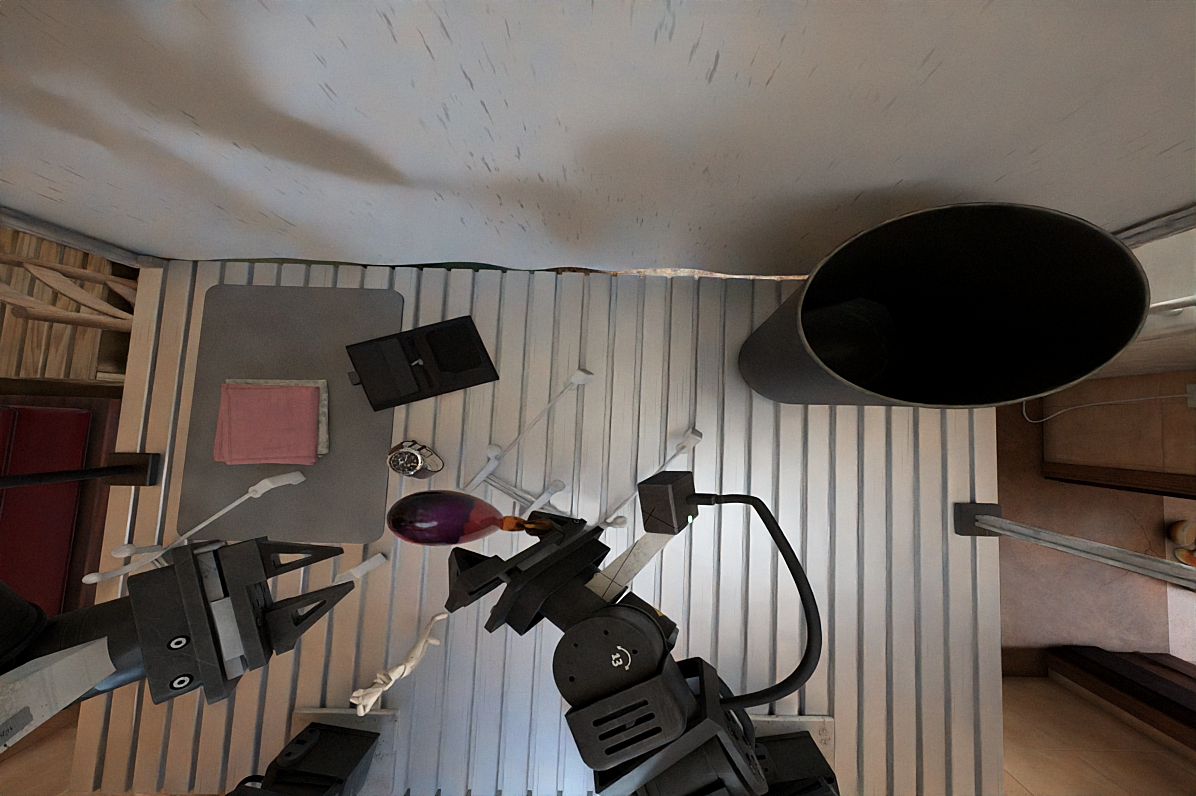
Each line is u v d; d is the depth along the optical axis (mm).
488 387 583
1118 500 1489
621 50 244
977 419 590
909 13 217
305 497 565
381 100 286
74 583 950
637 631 218
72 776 537
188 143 335
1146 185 358
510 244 513
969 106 281
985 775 555
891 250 368
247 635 216
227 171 372
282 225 480
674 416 584
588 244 513
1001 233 333
